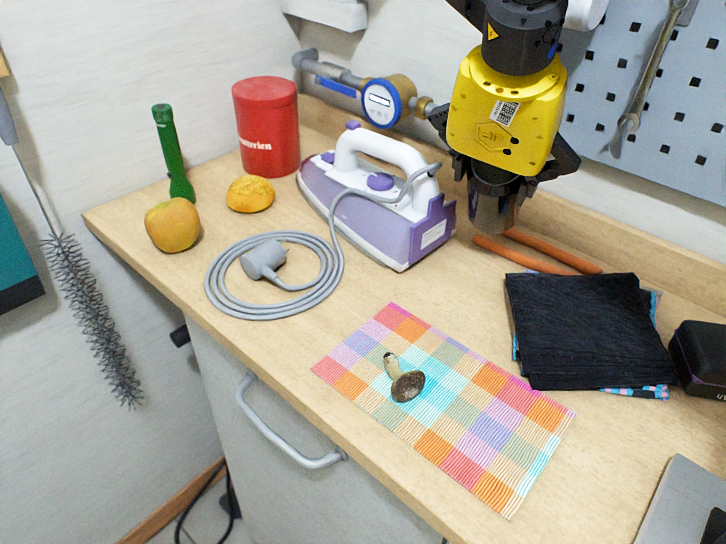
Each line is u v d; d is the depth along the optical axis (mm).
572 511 437
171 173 734
